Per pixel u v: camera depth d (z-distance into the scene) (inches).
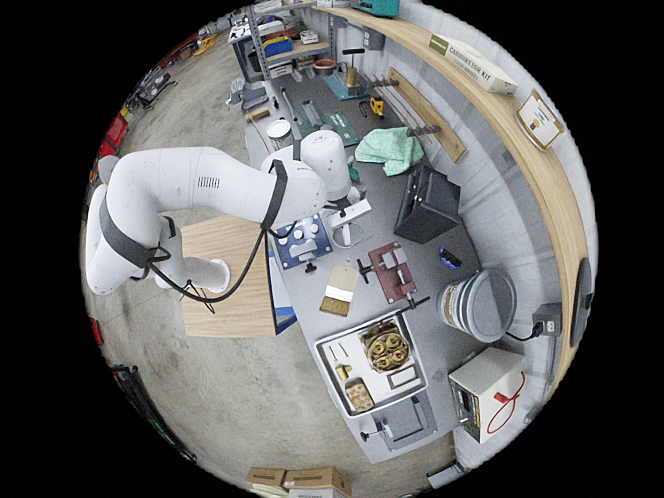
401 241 25.03
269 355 55.23
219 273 24.42
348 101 30.09
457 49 7.25
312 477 37.87
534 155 7.10
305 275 24.23
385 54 21.68
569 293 5.45
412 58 18.24
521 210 15.17
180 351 54.05
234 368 53.88
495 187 17.27
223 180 8.38
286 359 55.07
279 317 57.71
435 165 27.76
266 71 35.11
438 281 24.00
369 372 21.79
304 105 28.86
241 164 8.59
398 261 21.29
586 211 5.70
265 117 29.49
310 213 12.21
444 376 21.37
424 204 16.20
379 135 25.44
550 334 10.38
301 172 11.24
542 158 7.14
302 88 31.12
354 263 24.51
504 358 16.60
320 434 49.07
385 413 20.14
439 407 20.30
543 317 11.76
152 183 5.90
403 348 19.54
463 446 36.00
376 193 26.30
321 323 23.11
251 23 18.33
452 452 43.43
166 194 6.72
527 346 16.55
